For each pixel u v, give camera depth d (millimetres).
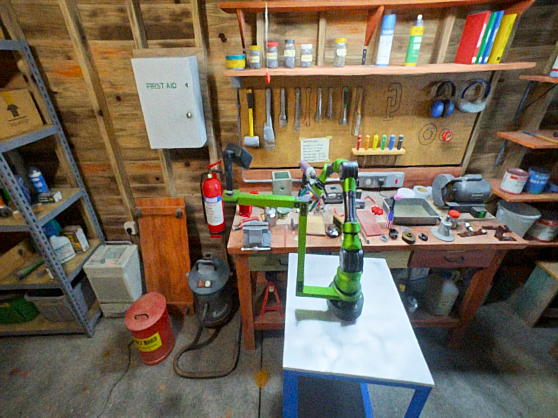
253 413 1526
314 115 1691
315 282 1177
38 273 1726
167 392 1628
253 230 1280
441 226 1390
